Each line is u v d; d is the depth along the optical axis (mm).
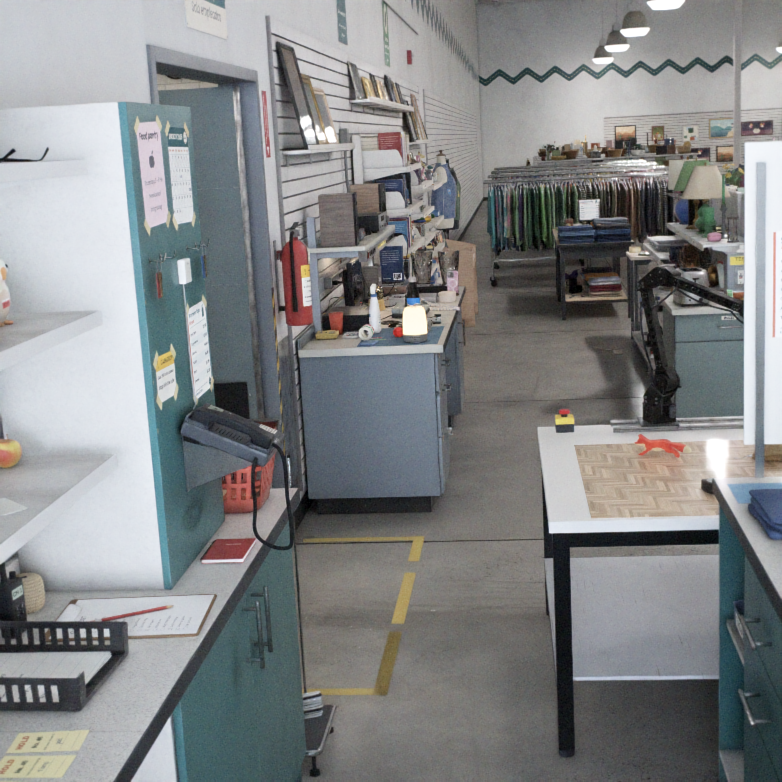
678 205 8808
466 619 4788
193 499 2898
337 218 6360
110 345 2603
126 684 2232
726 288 7140
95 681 2242
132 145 2527
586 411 8231
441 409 6140
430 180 10487
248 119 5416
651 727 3846
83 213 2551
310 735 3727
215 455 2828
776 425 3290
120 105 2497
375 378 6059
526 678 4240
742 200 7728
